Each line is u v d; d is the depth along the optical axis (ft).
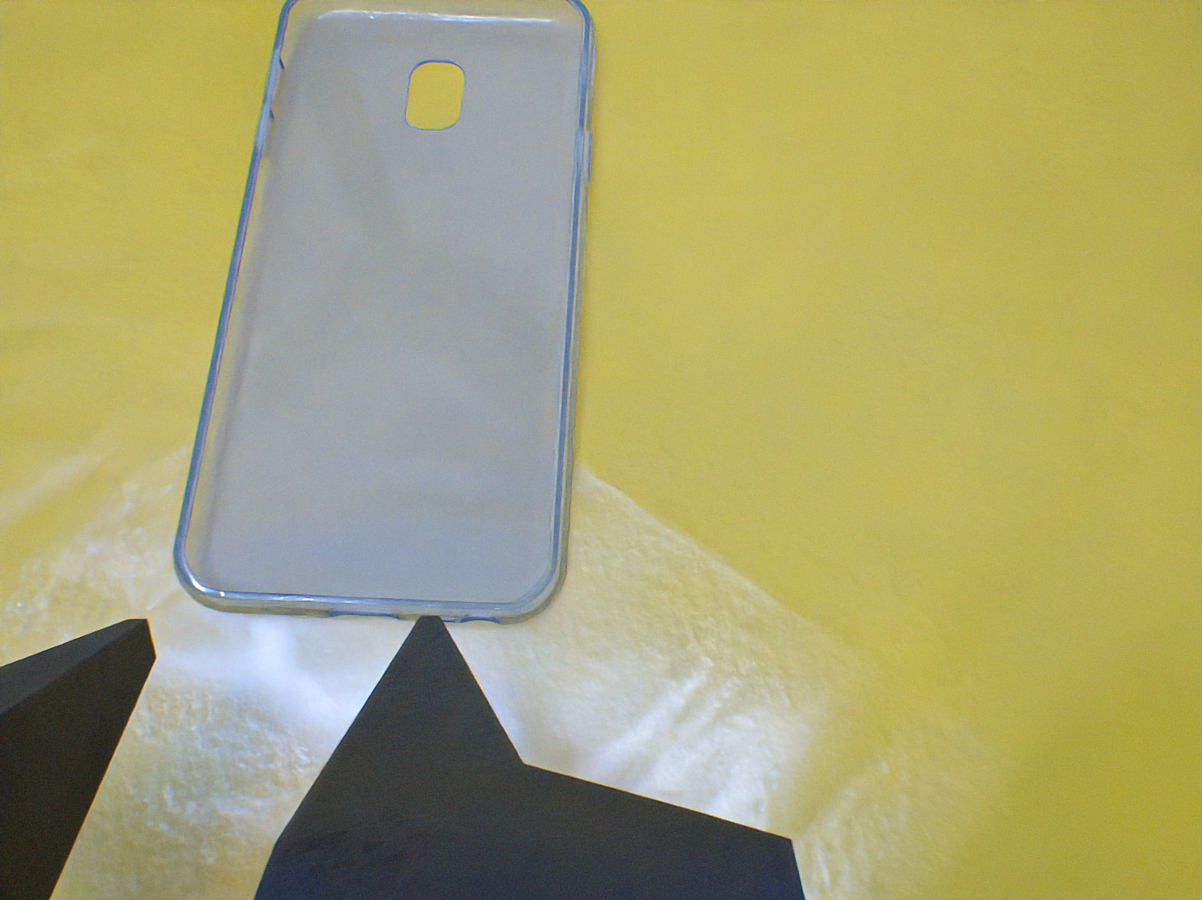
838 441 0.652
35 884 0.332
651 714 0.591
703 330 0.680
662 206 0.715
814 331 0.680
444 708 0.314
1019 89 0.751
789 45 0.765
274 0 0.781
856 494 0.639
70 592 0.617
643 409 0.660
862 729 0.588
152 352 0.674
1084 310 0.686
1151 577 0.620
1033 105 0.746
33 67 0.758
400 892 0.222
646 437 0.653
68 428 0.655
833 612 0.613
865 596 0.616
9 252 0.701
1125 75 0.755
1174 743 0.586
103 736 0.377
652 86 0.752
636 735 0.587
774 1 0.780
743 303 0.687
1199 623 0.610
